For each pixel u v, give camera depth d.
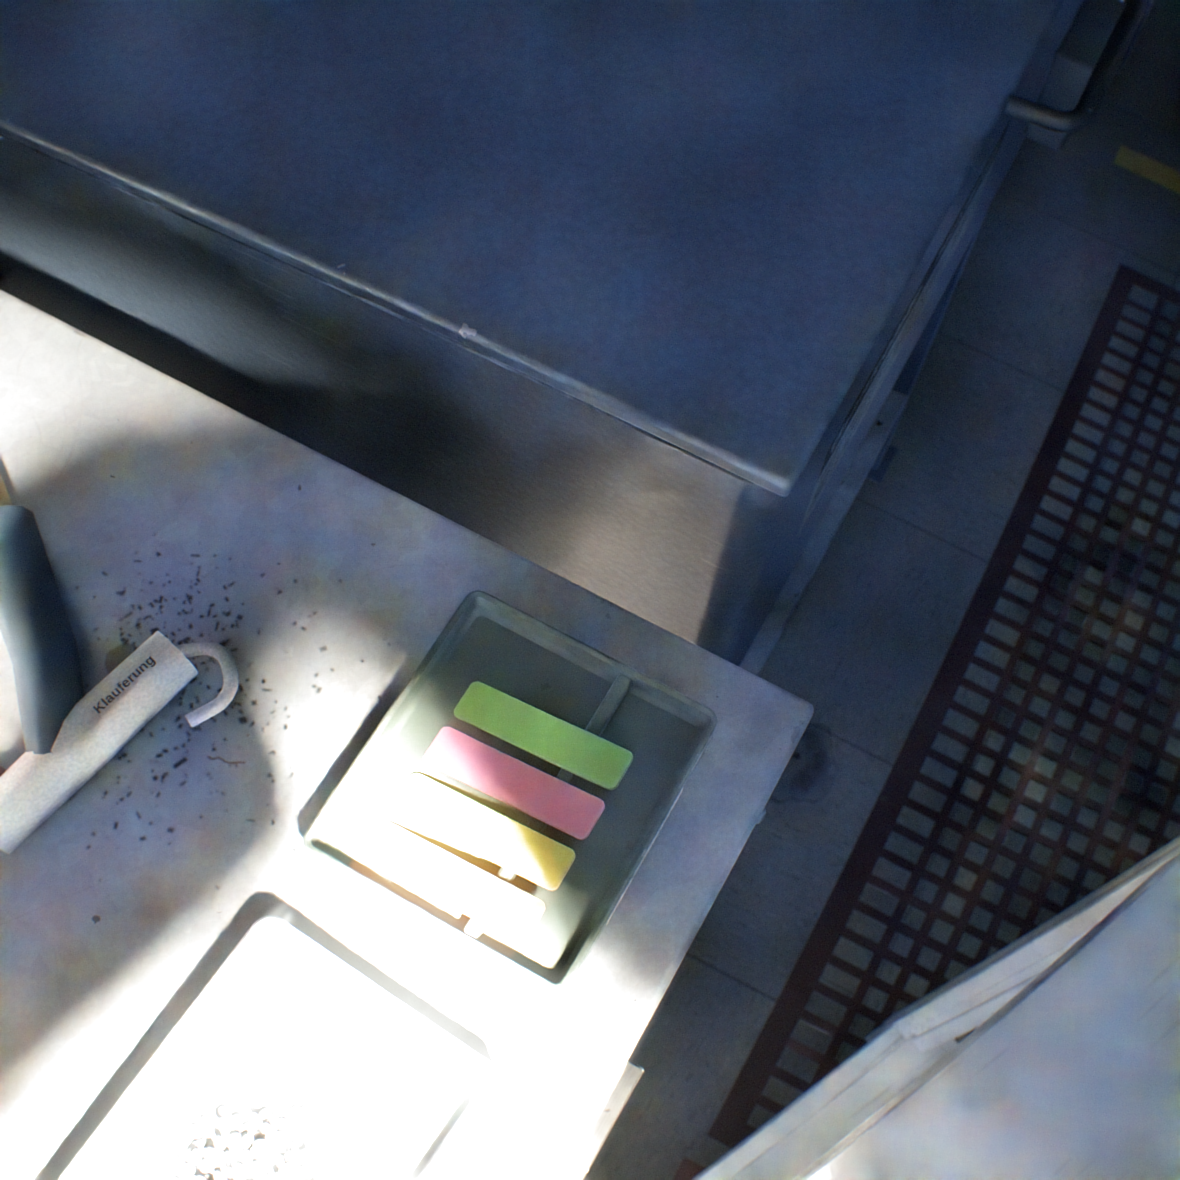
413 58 0.667
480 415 0.643
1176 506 1.665
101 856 0.505
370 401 0.690
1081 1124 0.569
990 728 1.512
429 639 0.554
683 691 0.549
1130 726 1.523
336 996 0.481
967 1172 0.558
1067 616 1.584
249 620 0.555
